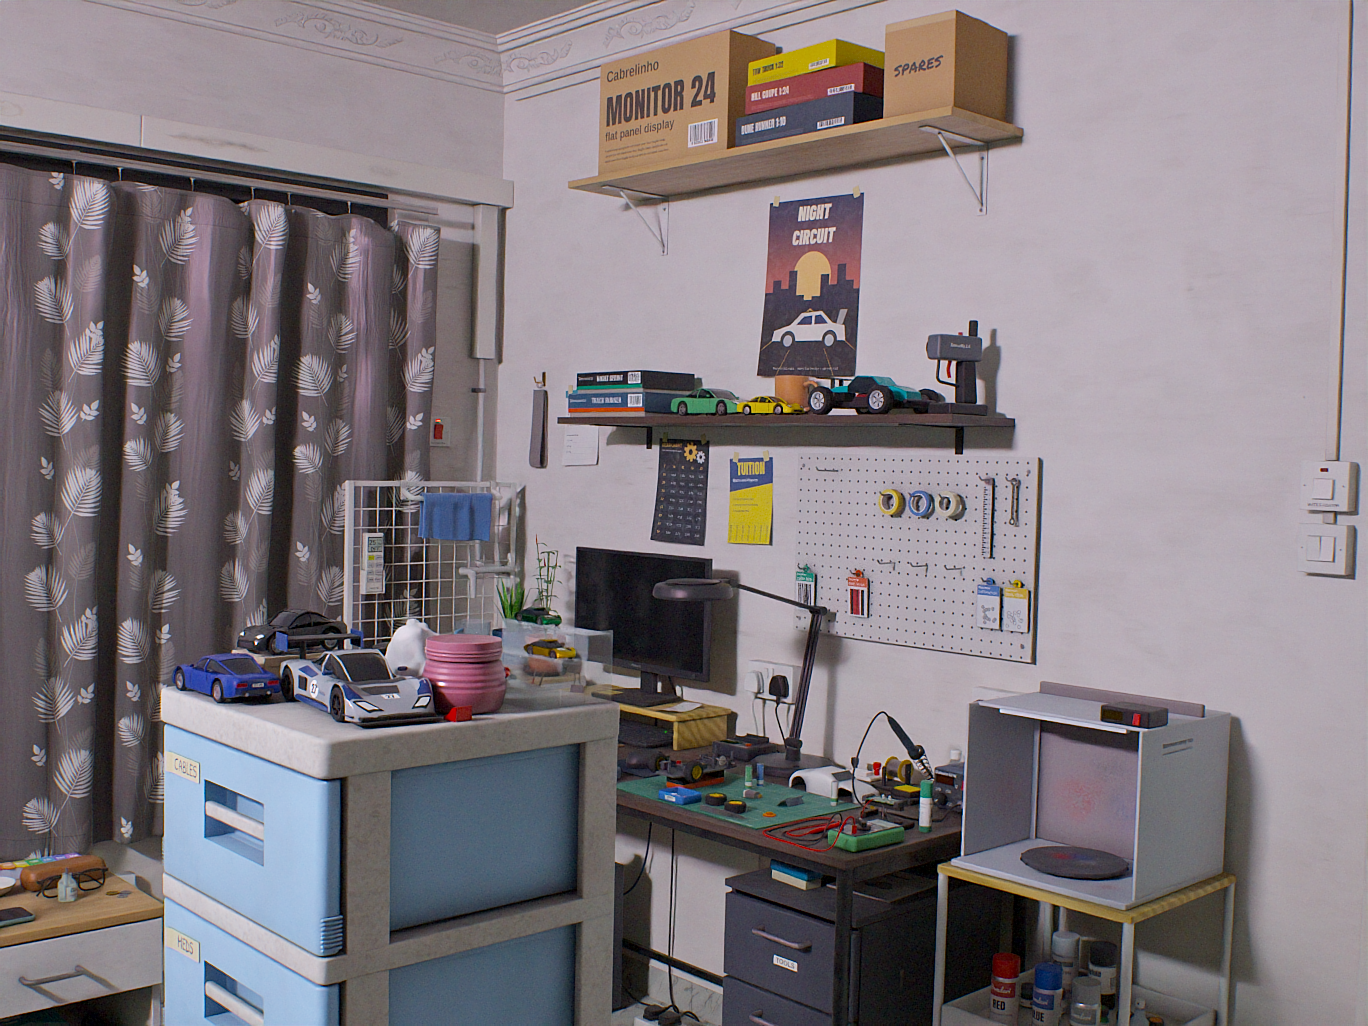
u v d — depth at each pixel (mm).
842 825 2580
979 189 3050
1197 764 2545
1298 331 2554
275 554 3819
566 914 1693
